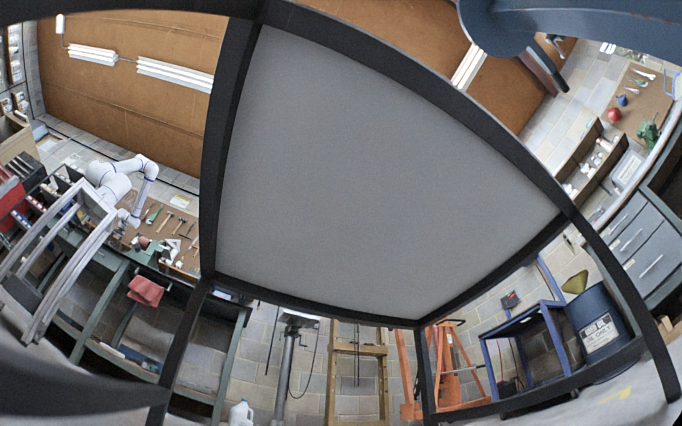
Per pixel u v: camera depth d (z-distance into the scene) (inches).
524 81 70.95
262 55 14.05
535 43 15.46
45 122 76.66
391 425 56.83
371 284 31.52
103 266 44.13
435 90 13.30
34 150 55.48
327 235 25.15
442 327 70.89
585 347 25.13
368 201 21.84
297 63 14.43
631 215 22.68
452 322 89.40
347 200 21.89
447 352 64.18
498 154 17.60
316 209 22.82
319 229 24.61
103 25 57.29
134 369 30.72
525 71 68.19
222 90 13.96
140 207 65.82
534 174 16.44
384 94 15.53
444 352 65.40
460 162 18.51
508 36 15.53
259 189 21.62
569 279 38.20
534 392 13.76
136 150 103.17
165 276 51.54
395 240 25.20
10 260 13.07
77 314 40.29
